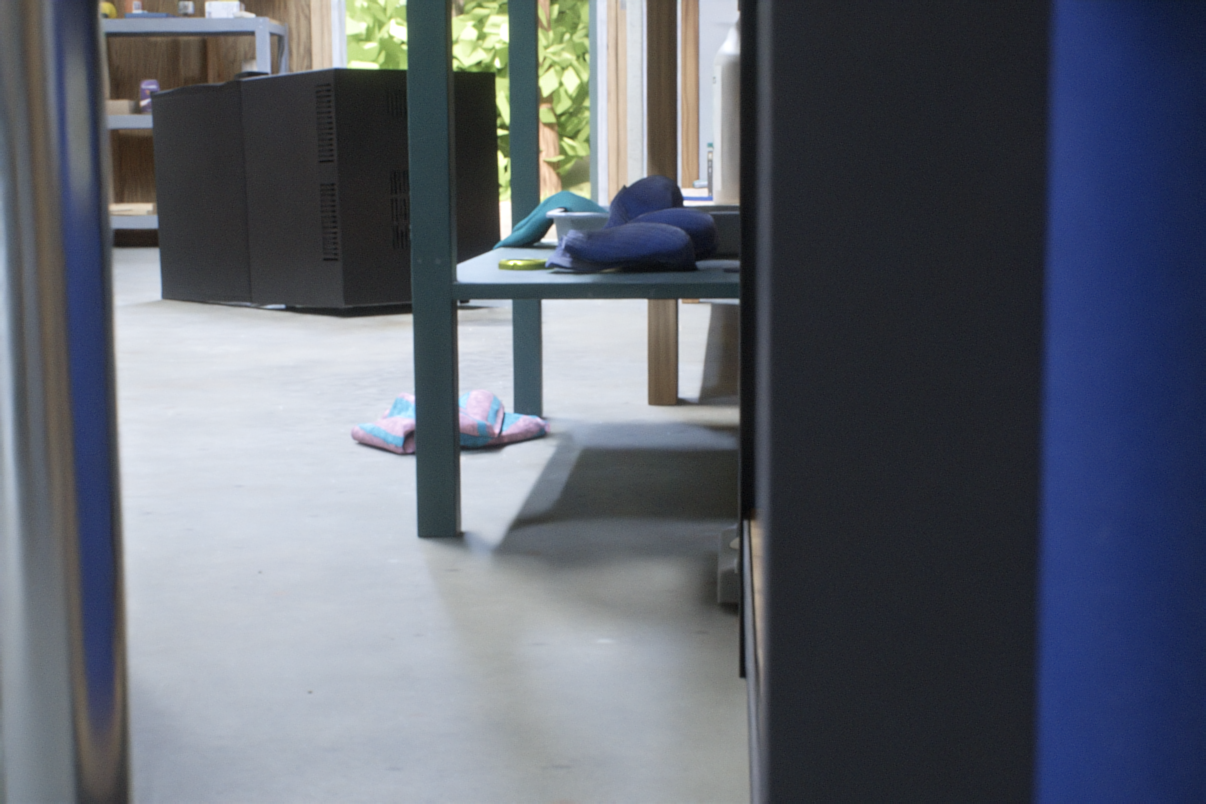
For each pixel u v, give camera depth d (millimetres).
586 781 981
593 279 1602
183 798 961
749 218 1170
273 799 958
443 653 1236
